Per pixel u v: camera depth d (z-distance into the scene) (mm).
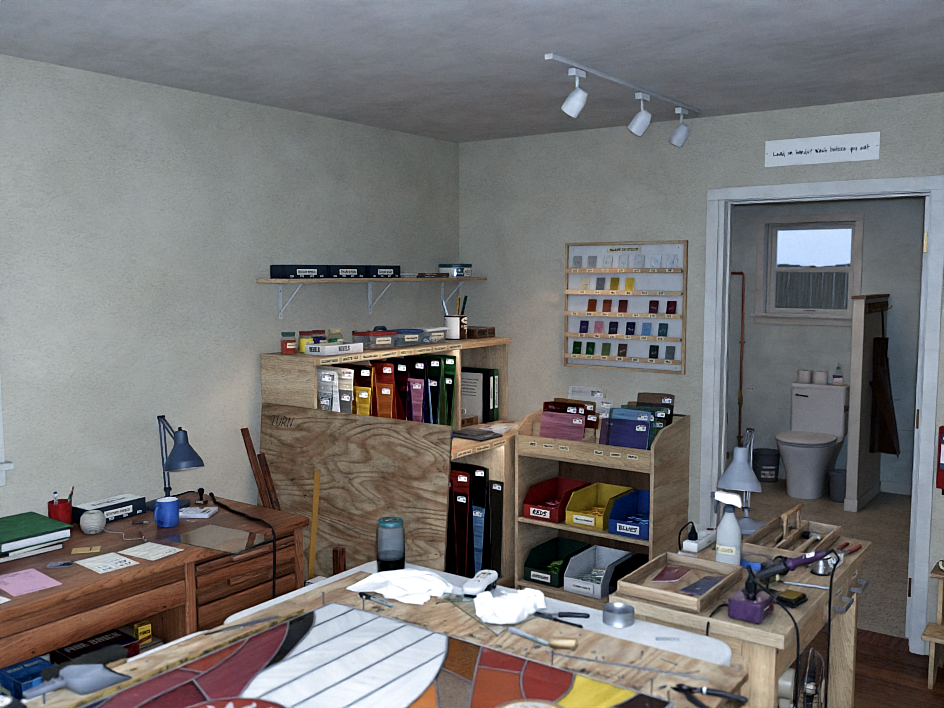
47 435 3318
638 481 4709
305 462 3928
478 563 4537
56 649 2648
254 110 4017
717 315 4422
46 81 3242
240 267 4001
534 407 5087
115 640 2915
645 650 2218
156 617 3139
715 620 2411
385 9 2585
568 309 4894
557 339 4965
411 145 4906
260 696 1966
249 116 3996
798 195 4140
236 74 3433
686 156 4453
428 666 2119
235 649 2215
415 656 2174
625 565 4565
